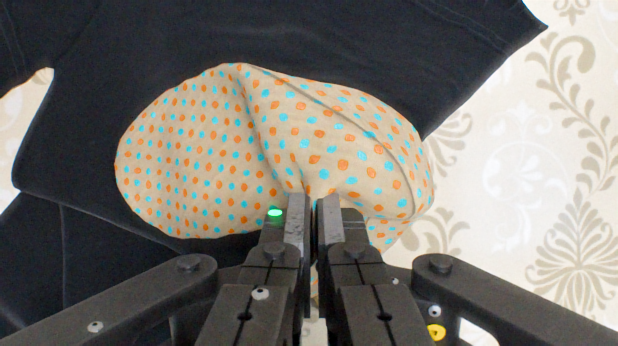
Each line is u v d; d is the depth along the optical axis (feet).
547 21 0.839
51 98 0.813
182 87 0.707
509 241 0.899
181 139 0.704
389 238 0.665
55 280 0.868
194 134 0.691
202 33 0.735
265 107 0.535
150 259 0.813
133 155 0.755
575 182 0.884
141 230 0.783
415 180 0.505
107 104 0.796
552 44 0.845
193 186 0.686
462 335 0.926
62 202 0.803
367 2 0.791
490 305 0.268
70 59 0.815
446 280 0.295
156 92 0.758
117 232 0.832
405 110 0.638
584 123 0.868
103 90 0.803
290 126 0.503
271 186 0.620
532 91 0.857
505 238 0.898
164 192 0.735
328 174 0.454
